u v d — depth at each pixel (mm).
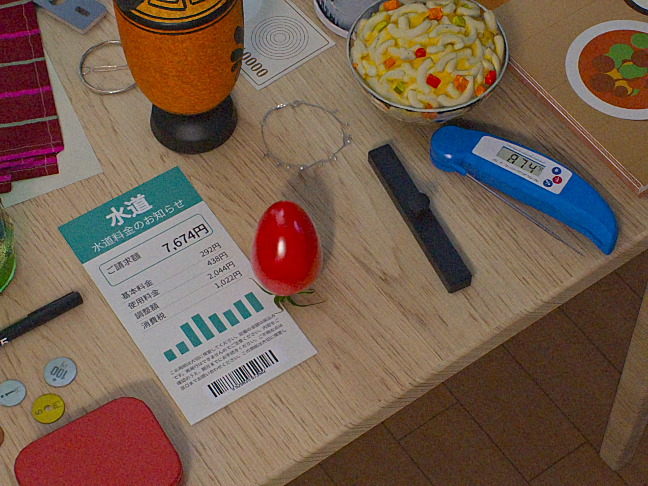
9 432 985
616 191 1088
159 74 1020
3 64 1154
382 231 1071
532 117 1127
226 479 965
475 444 1746
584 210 1056
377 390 1000
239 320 1029
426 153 1109
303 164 1103
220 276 1049
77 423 957
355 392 999
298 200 1087
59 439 951
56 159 1107
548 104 1127
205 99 1049
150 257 1059
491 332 1025
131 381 1005
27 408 995
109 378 1007
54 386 1003
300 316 1032
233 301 1038
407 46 1081
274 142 1116
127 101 1139
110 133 1122
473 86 1074
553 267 1053
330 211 1081
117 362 1014
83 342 1023
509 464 1732
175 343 1020
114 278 1049
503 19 1160
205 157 1109
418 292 1042
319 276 1050
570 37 1149
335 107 1134
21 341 1023
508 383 1791
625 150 1089
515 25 1157
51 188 1094
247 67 1156
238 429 985
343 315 1033
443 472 1727
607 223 1049
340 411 992
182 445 979
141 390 1002
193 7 978
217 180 1097
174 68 1011
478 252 1060
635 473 1724
